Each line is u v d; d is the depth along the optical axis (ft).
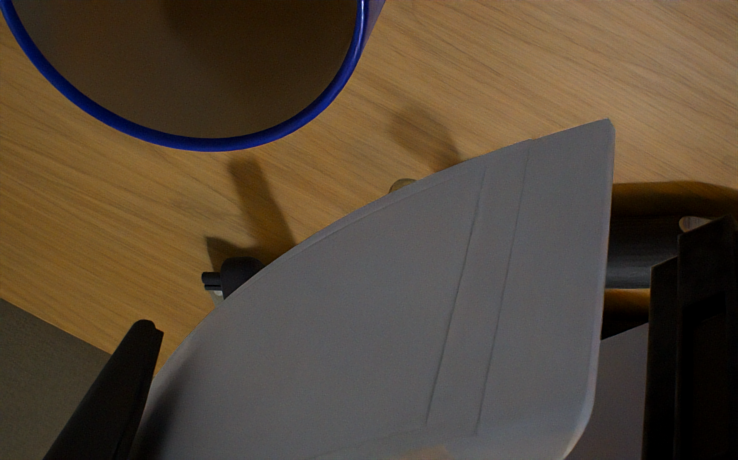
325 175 1.172
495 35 1.007
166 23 0.828
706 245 0.306
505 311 0.246
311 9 0.854
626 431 0.301
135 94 0.765
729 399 0.255
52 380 3.383
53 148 1.241
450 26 1.012
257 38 0.836
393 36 1.035
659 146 1.044
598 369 0.330
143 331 0.343
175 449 0.305
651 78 0.995
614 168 1.075
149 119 0.752
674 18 0.947
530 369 0.226
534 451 0.213
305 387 0.272
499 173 0.294
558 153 0.287
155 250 1.316
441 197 0.303
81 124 1.205
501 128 1.077
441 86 1.060
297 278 0.326
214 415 0.299
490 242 0.271
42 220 1.330
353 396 0.254
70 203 1.297
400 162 1.136
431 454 0.226
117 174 1.245
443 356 0.246
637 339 0.328
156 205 1.263
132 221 1.291
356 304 0.287
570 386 0.216
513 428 0.216
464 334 0.248
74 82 0.739
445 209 0.296
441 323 0.256
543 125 1.062
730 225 0.307
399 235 0.301
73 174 1.262
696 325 0.291
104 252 1.341
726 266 0.293
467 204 0.291
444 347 0.249
